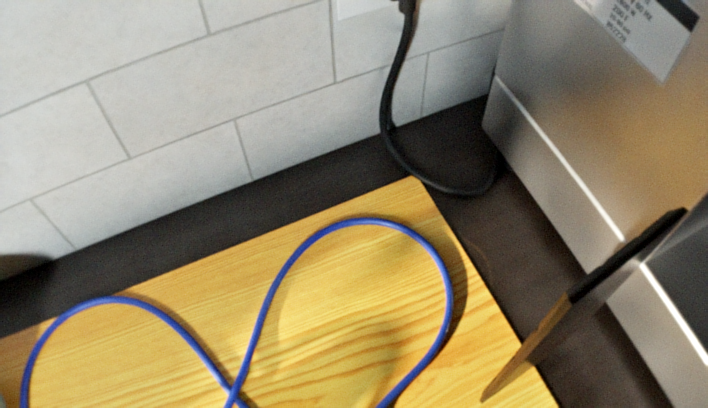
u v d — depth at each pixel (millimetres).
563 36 292
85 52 270
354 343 354
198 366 346
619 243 312
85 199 358
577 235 354
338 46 351
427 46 388
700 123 222
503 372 274
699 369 273
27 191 326
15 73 258
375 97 410
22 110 278
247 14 300
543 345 248
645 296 304
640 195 279
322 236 394
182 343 355
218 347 353
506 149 405
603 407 325
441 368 343
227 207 414
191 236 401
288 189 422
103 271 386
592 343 349
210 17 290
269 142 398
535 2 303
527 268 381
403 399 333
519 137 381
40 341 349
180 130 349
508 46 349
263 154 406
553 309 205
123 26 269
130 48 282
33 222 350
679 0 206
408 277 379
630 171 281
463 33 393
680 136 236
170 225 406
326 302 370
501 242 393
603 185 308
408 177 424
